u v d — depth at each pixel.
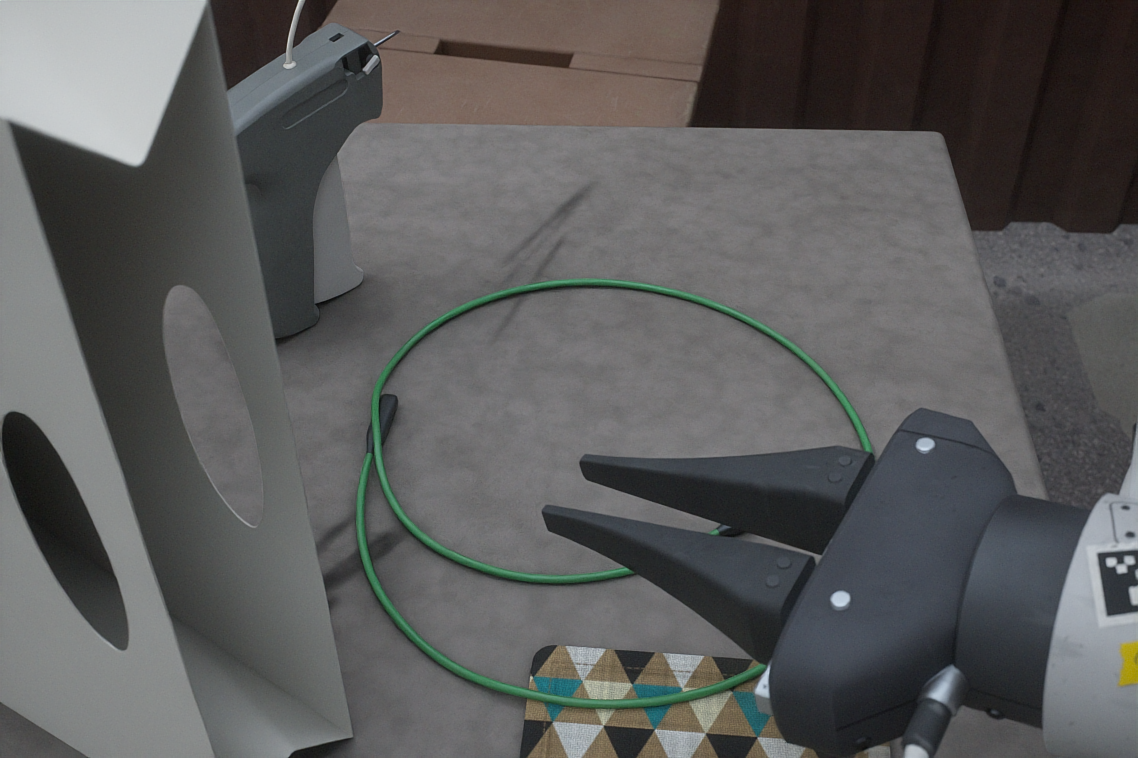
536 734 0.515
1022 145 1.495
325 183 0.653
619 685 0.531
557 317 0.689
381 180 0.773
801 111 1.487
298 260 0.653
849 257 0.723
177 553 0.515
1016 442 0.627
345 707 0.505
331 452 0.623
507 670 0.539
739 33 1.430
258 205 0.625
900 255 0.725
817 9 1.410
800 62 1.434
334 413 0.641
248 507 0.599
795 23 1.403
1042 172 1.540
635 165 0.783
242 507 0.599
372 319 0.688
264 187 0.619
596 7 1.176
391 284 0.708
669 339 0.677
